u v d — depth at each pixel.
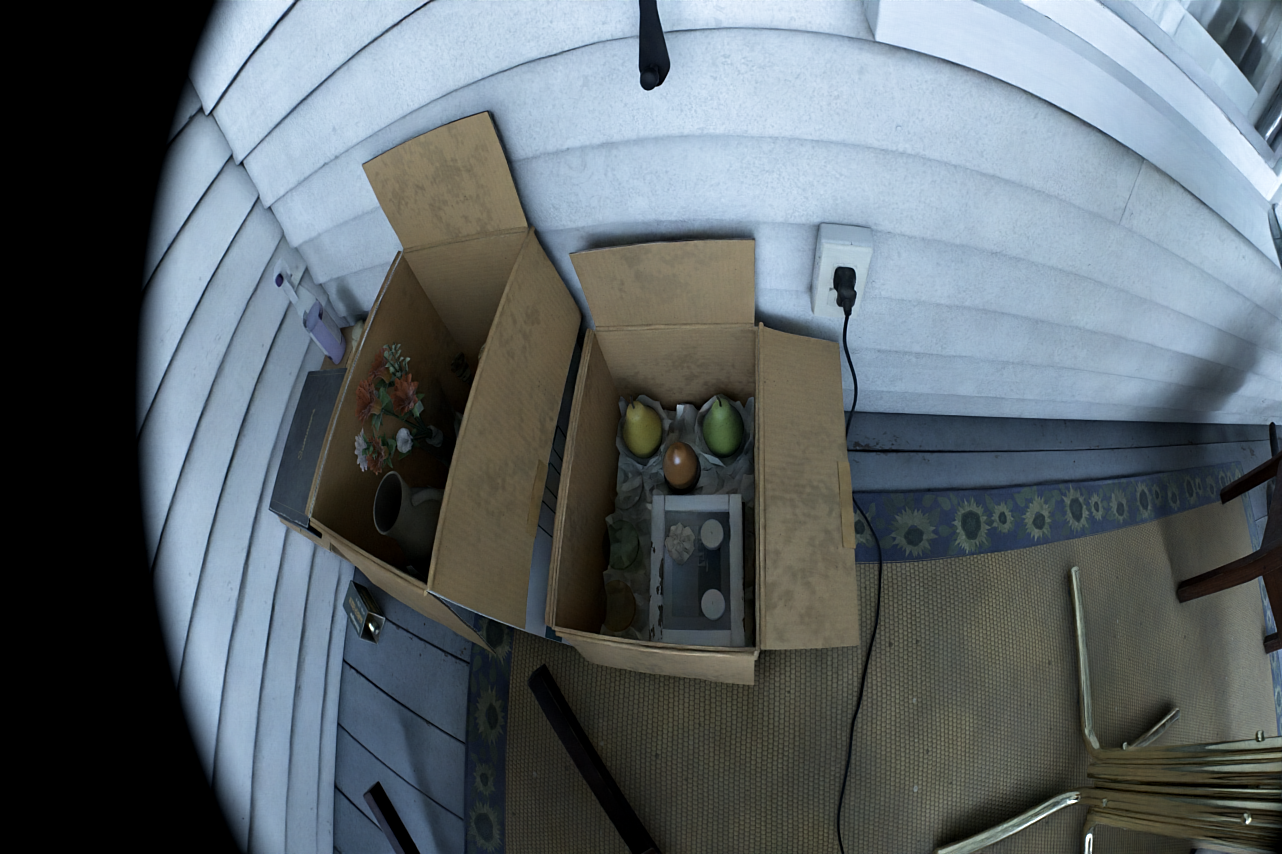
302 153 0.315
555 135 0.425
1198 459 0.823
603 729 0.610
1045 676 0.630
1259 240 0.287
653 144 0.460
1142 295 0.529
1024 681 0.632
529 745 0.577
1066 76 0.271
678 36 0.361
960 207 0.494
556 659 0.654
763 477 0.516
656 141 0.457
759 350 0.592
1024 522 0.772
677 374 0.703
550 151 0.438
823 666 0.672
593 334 0.613
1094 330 0.622
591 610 0.570
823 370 0.621
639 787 0.571
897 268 0.588
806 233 0.559
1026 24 0.251
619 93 0.400
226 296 0.274
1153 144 0.280
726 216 0.529
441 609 0.357
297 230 0.417
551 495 0.607
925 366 0.766
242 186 0.274
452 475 0.349
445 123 0.383
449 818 0.475
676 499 0.678
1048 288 0.578
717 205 0.518
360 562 0.337
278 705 0.320
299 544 0.474
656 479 0.728
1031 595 0.706
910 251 0.566
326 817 0.350
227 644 0.226
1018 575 0.726
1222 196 0.276
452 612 0.345
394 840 0.349
